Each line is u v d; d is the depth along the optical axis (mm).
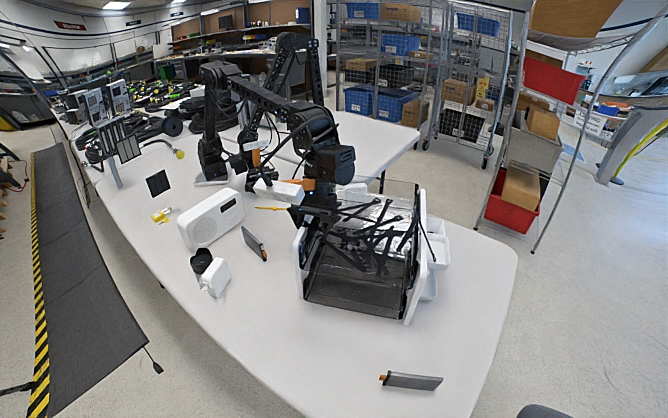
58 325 1191
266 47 4604
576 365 1032
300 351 571
